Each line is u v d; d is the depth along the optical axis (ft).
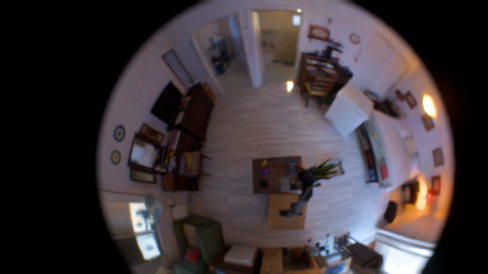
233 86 7.521
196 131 5.031
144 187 2.057
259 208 5.387
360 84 5.830
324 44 3.070
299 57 4.533
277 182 3.726
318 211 5.267
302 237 4.962
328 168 3.940
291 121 6.454
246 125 6.461
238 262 3.239
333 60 3.737
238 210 5.367
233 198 5.513
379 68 2.948
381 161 4.290
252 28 2.237
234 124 6.514
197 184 5.207
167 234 2.694
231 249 4.126
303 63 4.600
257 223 5.204
